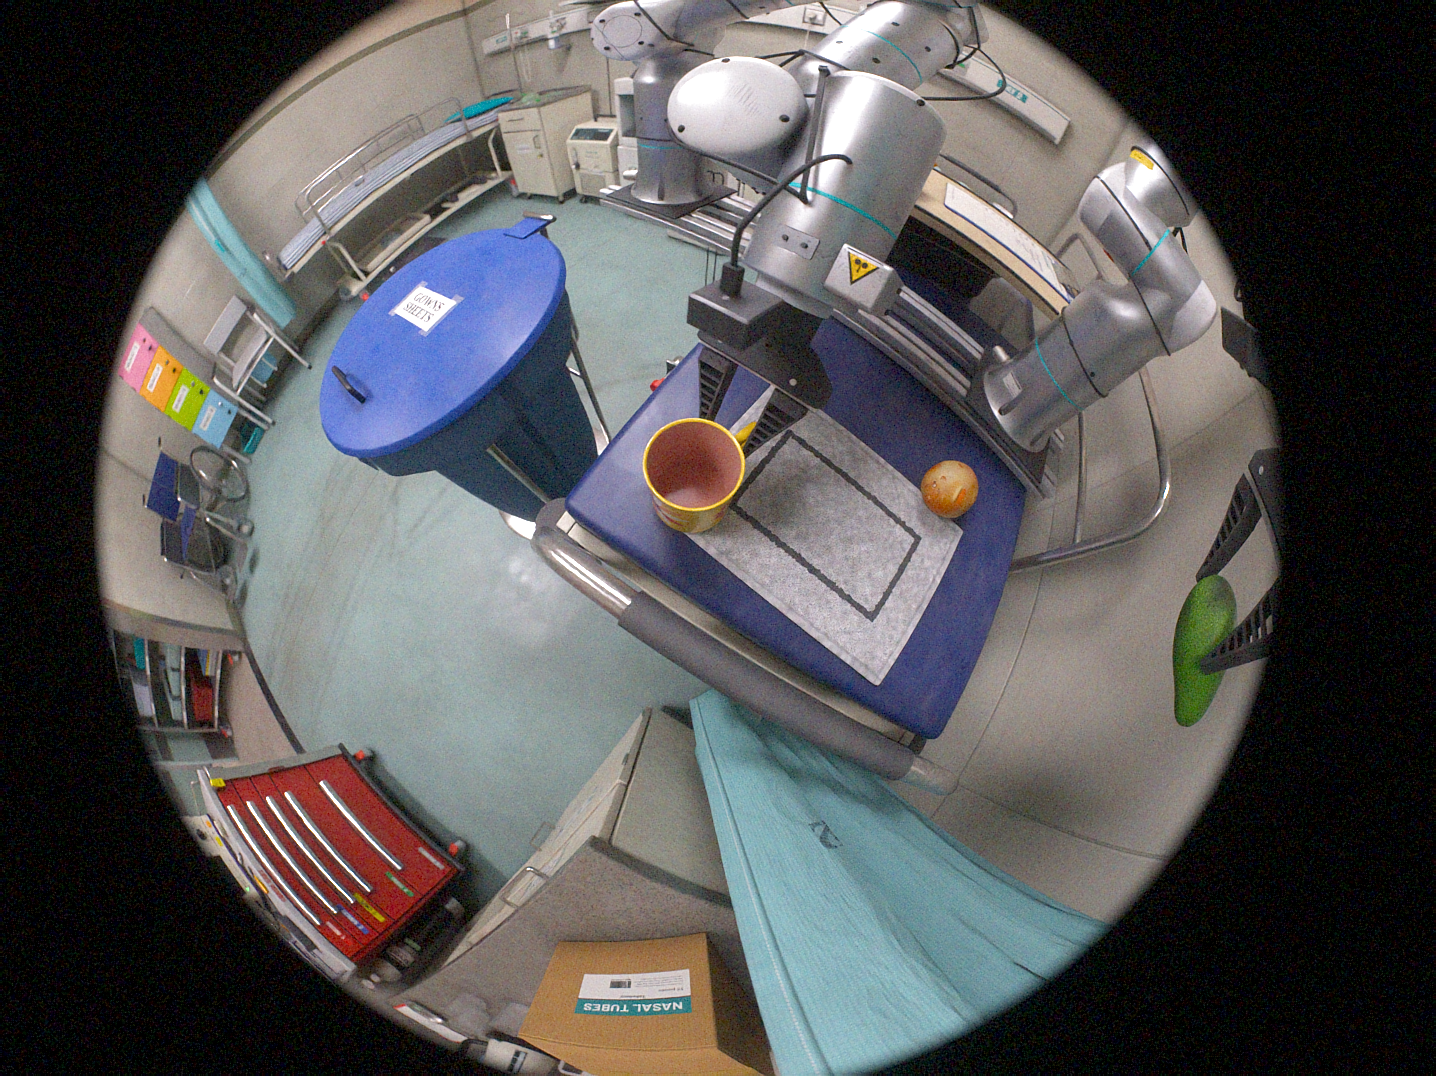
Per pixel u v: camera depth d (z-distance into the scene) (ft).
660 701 3.531
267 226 1.989
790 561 1.304
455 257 1.432
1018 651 1.515
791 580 1.286
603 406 4.414
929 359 1.450
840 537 1.331
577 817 1.737
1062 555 1.107
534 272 1.383
